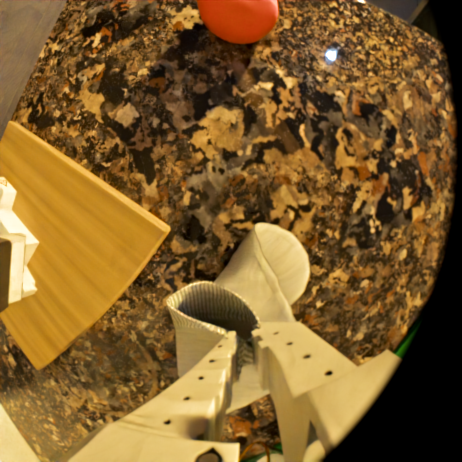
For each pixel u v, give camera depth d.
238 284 0.065
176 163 0.117
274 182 0.071
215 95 0.103
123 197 0.129
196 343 0.072
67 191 0.156
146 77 0.139
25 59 0.217
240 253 0.071
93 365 0.116
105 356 0.113
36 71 0.233
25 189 0.189
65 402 0.118
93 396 0.105
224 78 0.099
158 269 0.110
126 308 0.116
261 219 0.073
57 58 0.212
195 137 0.110
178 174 0.115
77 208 0.147
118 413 0.085
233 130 0.093
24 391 0.153
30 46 0.213
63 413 0.114
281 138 0.071
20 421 0.141
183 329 0.077
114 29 0.165
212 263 0.087
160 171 0.123
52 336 0.135
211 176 0.099
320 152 0.052
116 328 0.116
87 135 0.170
